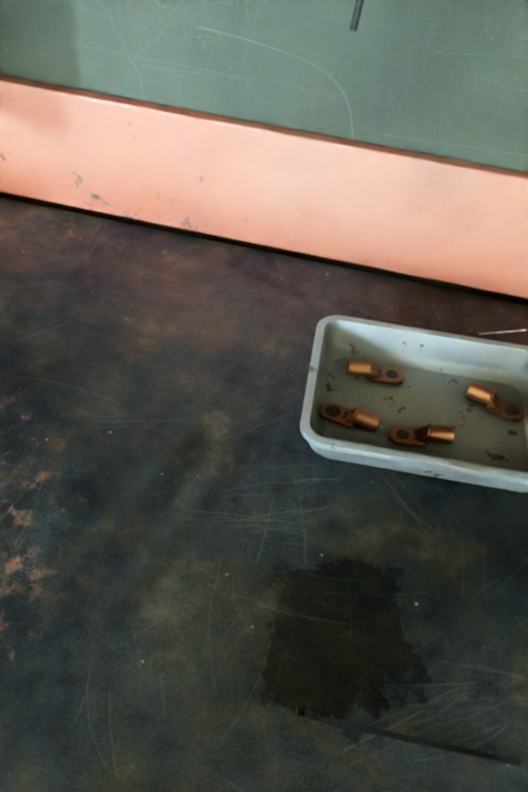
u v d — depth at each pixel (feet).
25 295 1.815
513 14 1.533
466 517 1.469
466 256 1.887
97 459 1.496
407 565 1.385
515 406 1.659
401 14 1.579
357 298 1.907
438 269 1.931
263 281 1.924
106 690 1.187
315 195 1.866
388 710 1.200
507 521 1.471
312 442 1.470
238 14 1.653
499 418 1.650
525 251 1.842
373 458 1.493
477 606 1.339
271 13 1.636
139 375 1.663
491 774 1.146
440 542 1.425
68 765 1.108
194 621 1.278
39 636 1.238
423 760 1.152
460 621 1.316
